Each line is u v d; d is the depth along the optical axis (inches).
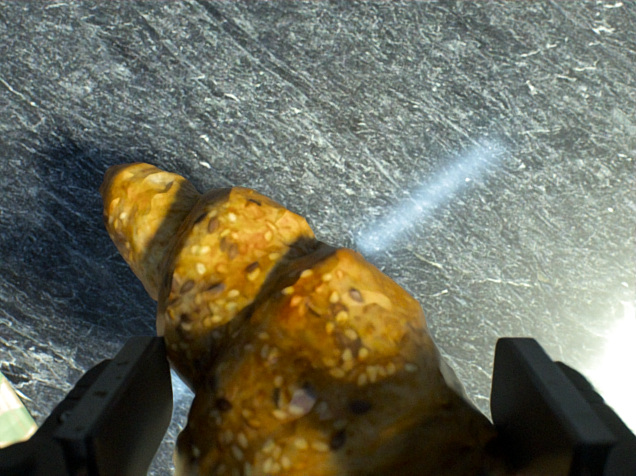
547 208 6.80
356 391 3.67
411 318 4.31
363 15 6.78
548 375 3.75
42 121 7.03
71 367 7.19
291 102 6.88
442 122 6.81
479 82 6.76
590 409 3.36
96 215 7.06
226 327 4.20
